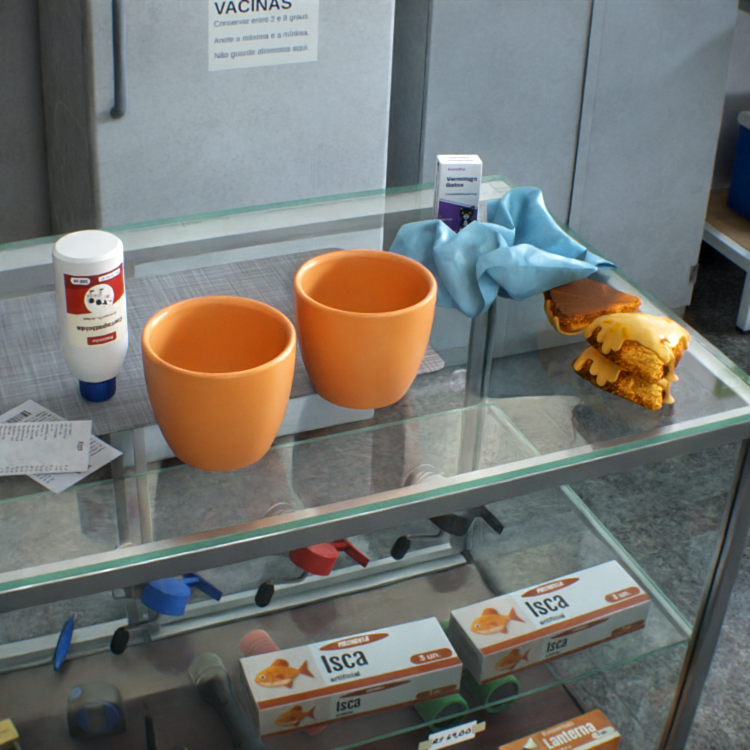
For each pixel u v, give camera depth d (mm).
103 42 1943
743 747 1893
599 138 2693
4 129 2566
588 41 2551
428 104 2479
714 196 3339
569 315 1117
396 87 2597
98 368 995
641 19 2575
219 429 914
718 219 3202
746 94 3342
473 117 2537
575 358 1101
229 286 1212
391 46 2159
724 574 1167
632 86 2656
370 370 996
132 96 2012
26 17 2459
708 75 2724
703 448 1056
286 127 2158
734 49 3244
